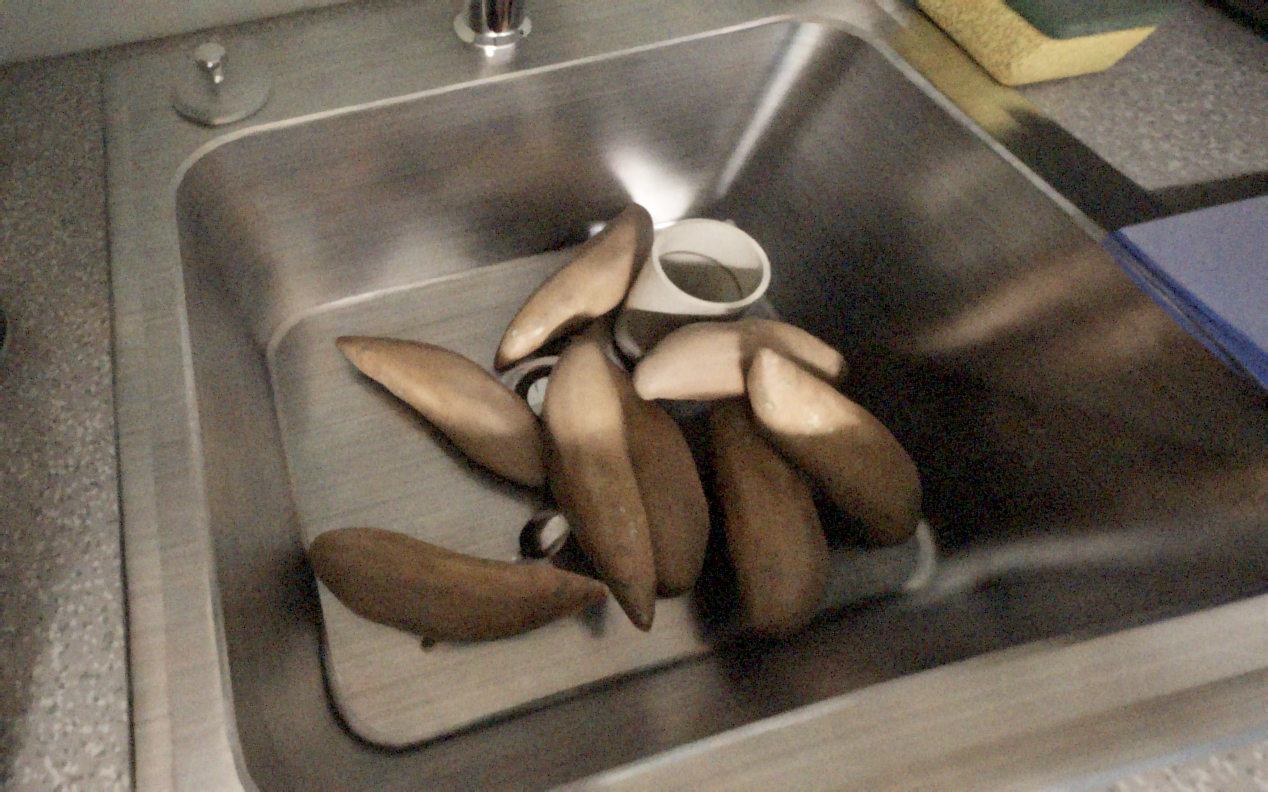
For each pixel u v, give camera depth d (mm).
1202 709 202
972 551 369
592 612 382
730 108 436
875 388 416
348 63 376
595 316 454
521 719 341
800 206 442
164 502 244
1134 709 203
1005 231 327
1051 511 334
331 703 357
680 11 391
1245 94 336
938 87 347
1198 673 208
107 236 314
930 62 357
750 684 261
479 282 508
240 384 365
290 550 372
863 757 197
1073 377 314
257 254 425
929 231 362
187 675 214
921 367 383
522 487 423
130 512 241
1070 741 198
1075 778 194
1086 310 304
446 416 411
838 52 388
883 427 348
